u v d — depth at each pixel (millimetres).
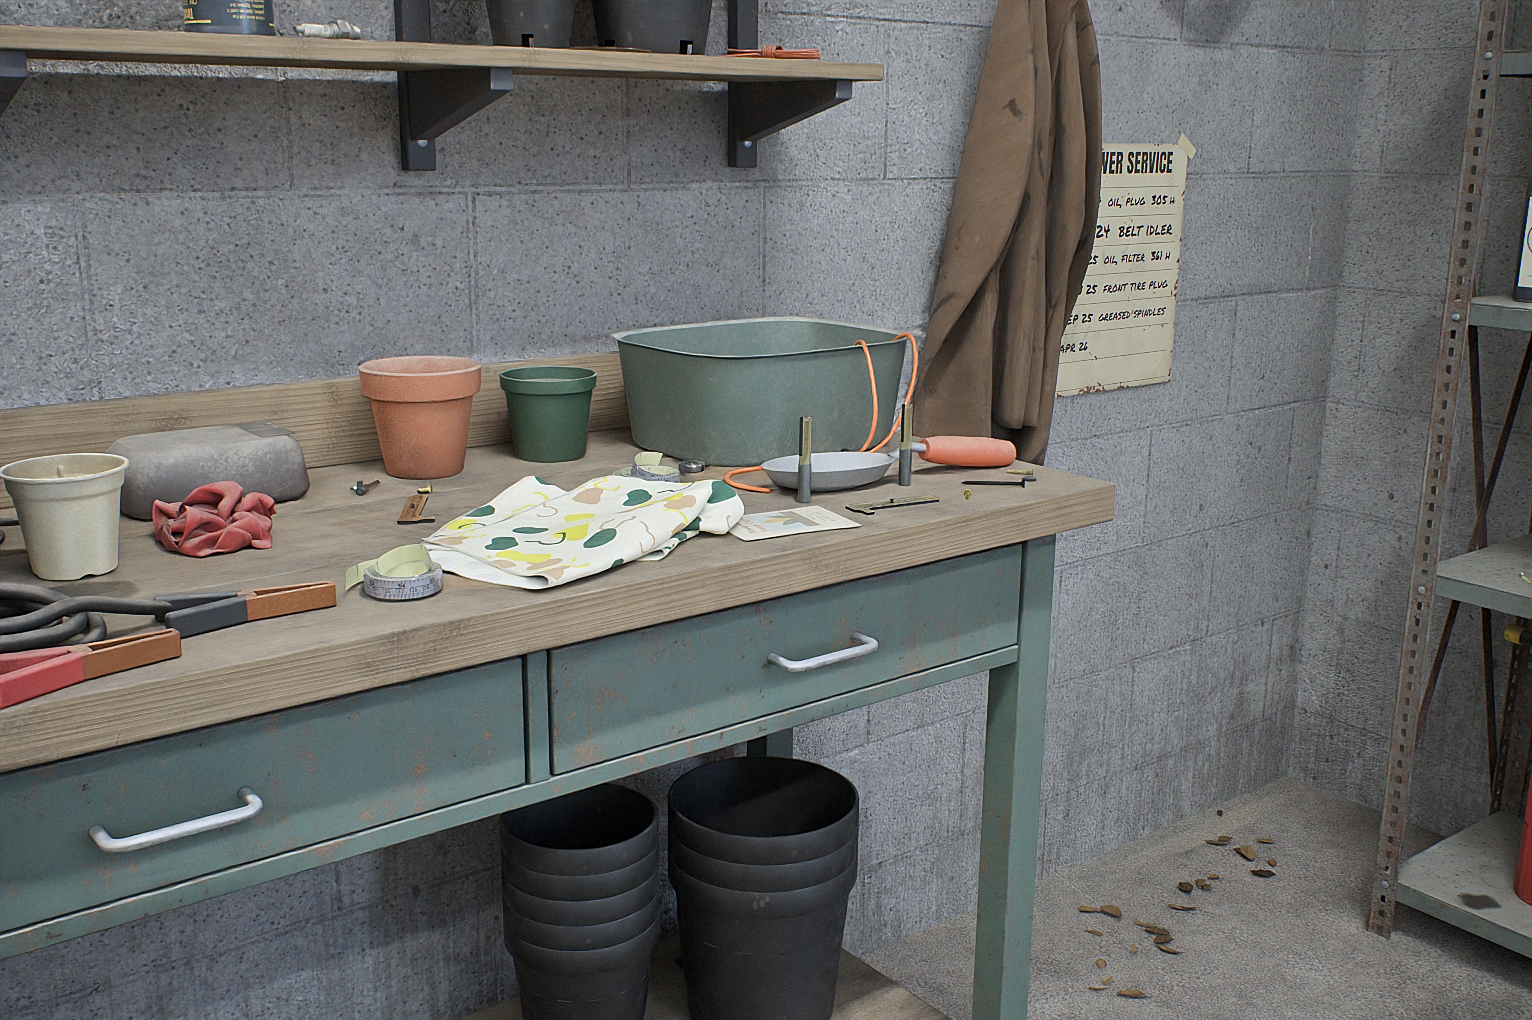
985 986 1679
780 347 1834
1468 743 2654
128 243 1445
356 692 1115
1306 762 2923
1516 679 2534
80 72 1389
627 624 1192
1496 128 2463
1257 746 2878
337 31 1394
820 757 2161
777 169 1903
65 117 1389
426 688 1143
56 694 943
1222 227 2487
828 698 1412
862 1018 1794
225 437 1408
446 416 1501
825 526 1347
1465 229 2136
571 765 1241
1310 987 2232
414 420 1491
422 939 1809
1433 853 2436
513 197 1685
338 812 1118
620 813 1734
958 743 2340
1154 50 2295
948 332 2043
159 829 1004
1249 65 2445
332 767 1108
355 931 1750
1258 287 2582
